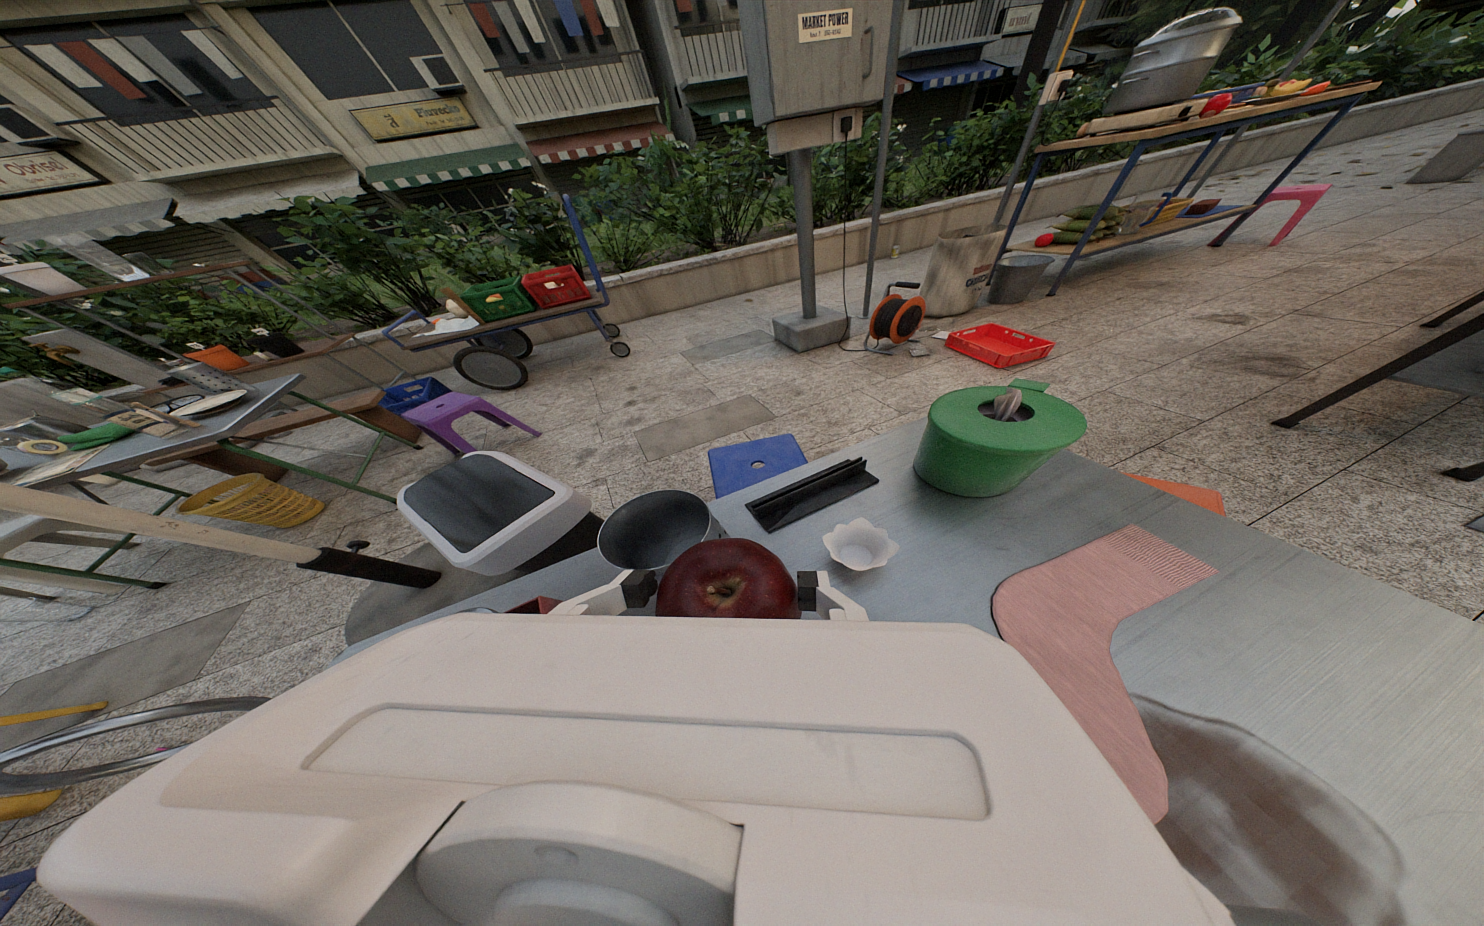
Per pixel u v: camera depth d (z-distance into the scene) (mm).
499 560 490
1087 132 1498
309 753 68
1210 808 187
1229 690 222
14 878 478
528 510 512
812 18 856
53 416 1702
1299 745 199
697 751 67
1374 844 171
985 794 58
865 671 83
